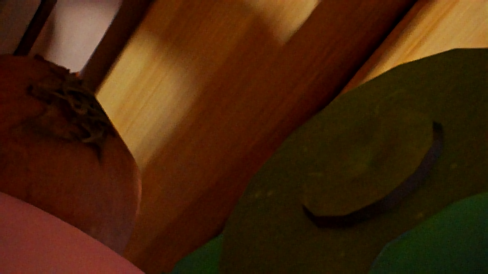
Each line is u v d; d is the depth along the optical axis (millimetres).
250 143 362
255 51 345
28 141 269
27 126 271
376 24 324
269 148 360
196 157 374
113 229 286
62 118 278
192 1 346
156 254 403
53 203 269
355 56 331
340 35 330
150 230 399
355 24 326
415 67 51
